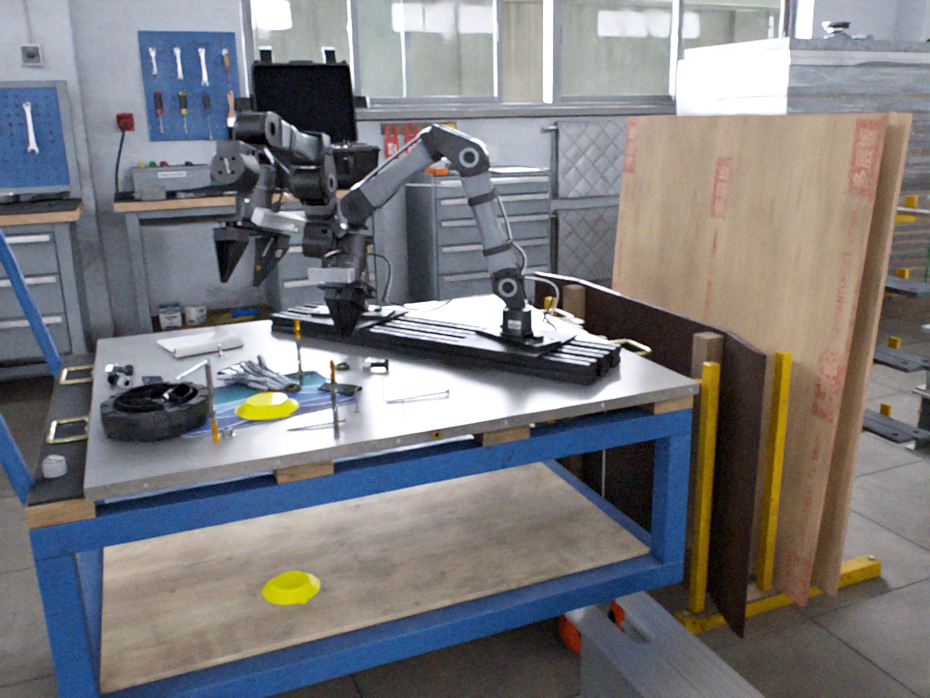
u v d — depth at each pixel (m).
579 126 4.642
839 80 3.923
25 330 3.152
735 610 1.700
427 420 1.366
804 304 1.753
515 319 1.638
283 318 1.930
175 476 1.182
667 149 2.169
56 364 1.792
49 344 1.778
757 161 1.864
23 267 3.098
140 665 1.349
